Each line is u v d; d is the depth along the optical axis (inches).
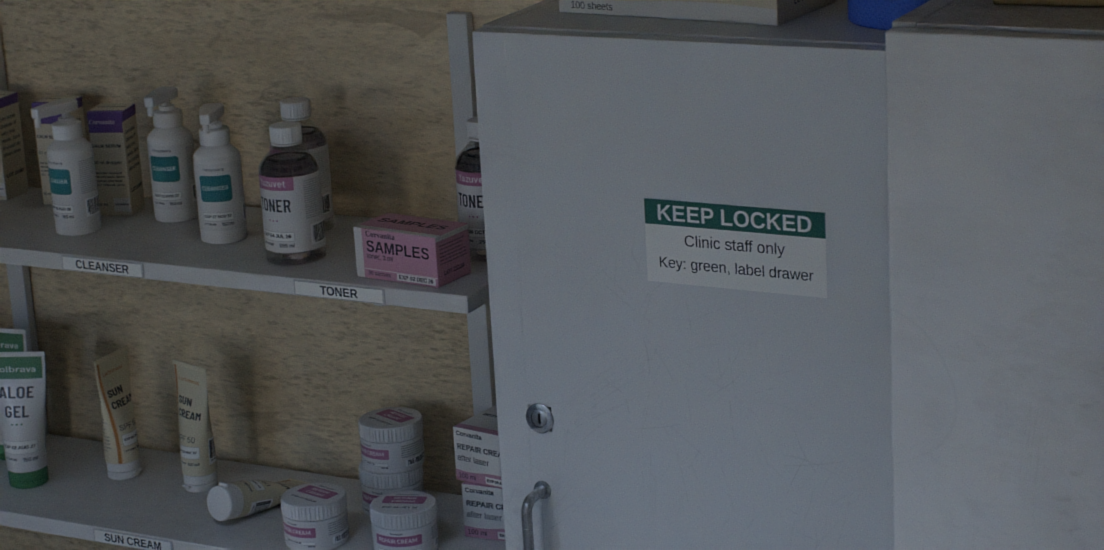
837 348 82.96
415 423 101.27
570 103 85.23
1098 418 66.69
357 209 103.38
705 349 85.39
